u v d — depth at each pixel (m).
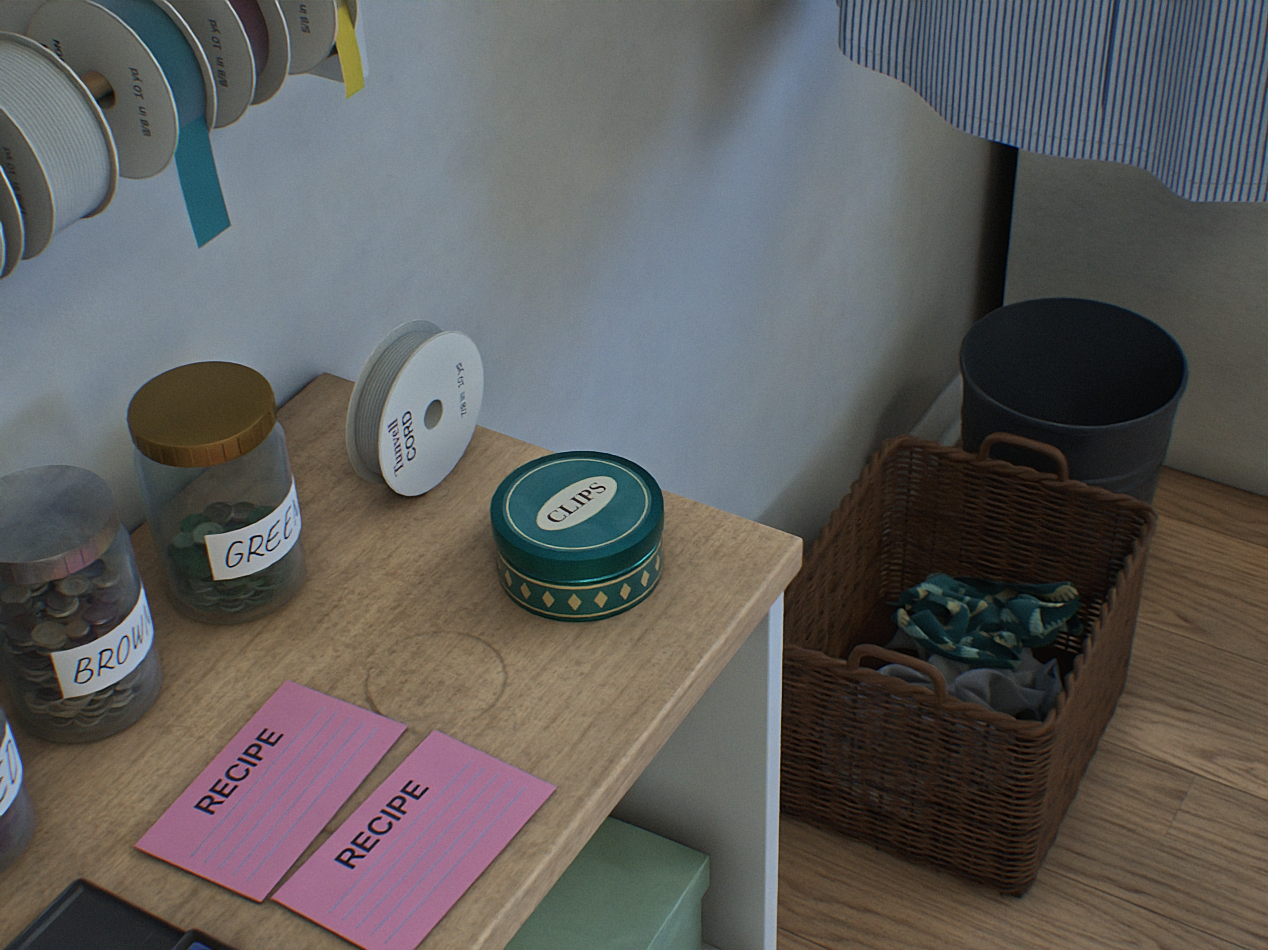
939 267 2.294
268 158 1.158
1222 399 2.334
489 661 1.052
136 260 1.084
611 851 1.277
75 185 0.842
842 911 1.914
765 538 1.123
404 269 1.319
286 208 1.187
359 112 1.222
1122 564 2.067
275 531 1.055
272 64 0.945
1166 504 2.375
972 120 1.527
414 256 1.325
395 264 1.308
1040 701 1.986
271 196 1.171
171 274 1.113
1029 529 2.097
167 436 1.007
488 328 1.438
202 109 0.902
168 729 1.020
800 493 2.117
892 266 2.153
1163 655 2.175
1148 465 2.133
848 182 1.966
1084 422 2.327
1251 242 2.198
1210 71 1.391
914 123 2.078
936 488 2.126
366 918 0.917
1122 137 1.480
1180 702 2.118
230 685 1.043
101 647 0.978
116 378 1.099
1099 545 2.066
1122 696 2.128
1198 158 1.434
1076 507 2.052
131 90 0.884
